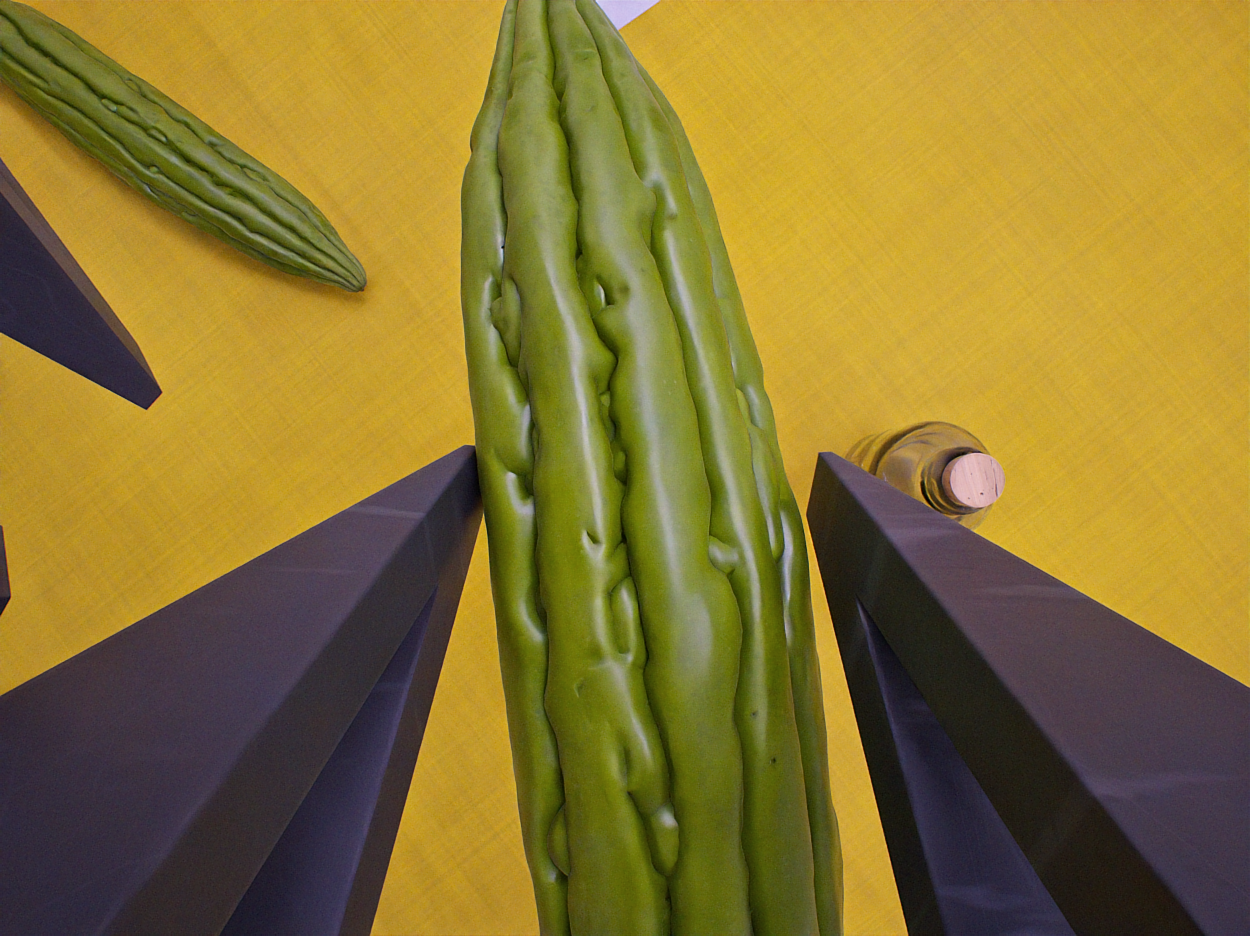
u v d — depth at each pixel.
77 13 0.368
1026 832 0.059
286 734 0.059
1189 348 0.349
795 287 0.354
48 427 0.362
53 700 0.057
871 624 0.089
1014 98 0.355
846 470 0.097
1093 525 0.347
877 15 0.357
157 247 0.363
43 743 0.053
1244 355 0.348
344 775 0.080
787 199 0.356
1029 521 0.348
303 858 0.076
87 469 0.361
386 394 0.358
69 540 0.360
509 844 0.350
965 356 0.351
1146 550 0.346
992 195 0.353
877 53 0.357
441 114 0.361
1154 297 0.350
